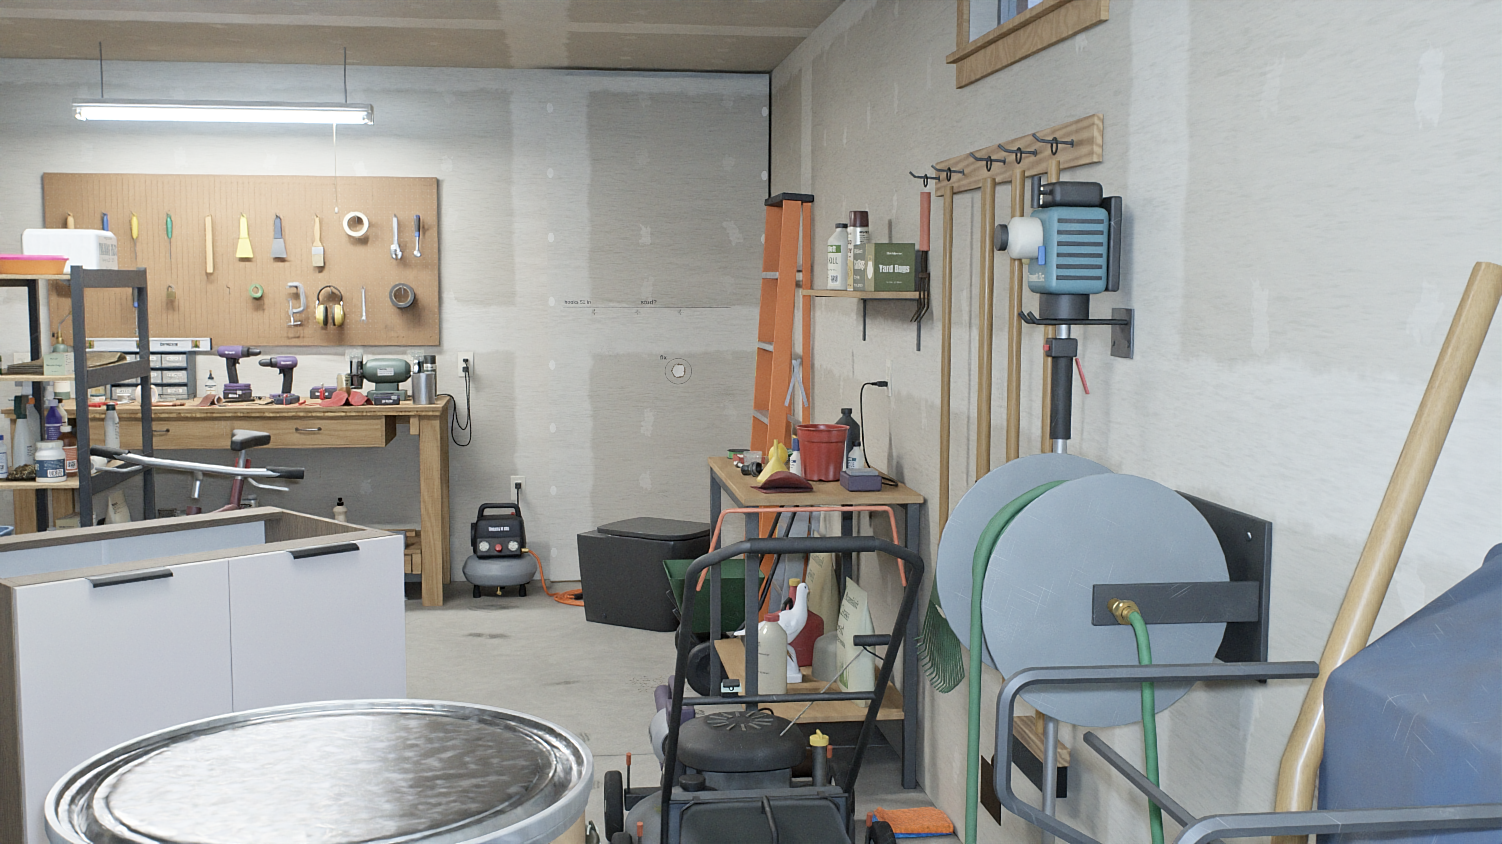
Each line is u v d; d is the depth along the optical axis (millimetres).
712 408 7237
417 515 7210
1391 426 1878
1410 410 1836
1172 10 2527
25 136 6819
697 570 2628
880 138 4780
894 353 4612
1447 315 1758
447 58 6746
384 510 7188
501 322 7172
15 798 2727
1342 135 1988
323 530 3428
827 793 3380
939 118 4051
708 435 7247
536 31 6008
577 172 7047
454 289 7129
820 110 5842
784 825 3203
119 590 2792
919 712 4337
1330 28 2016
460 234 7107
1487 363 1683
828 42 5660
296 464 7114
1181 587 2190
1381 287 1897
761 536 6108
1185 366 2488
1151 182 2622
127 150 6880
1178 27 2503
